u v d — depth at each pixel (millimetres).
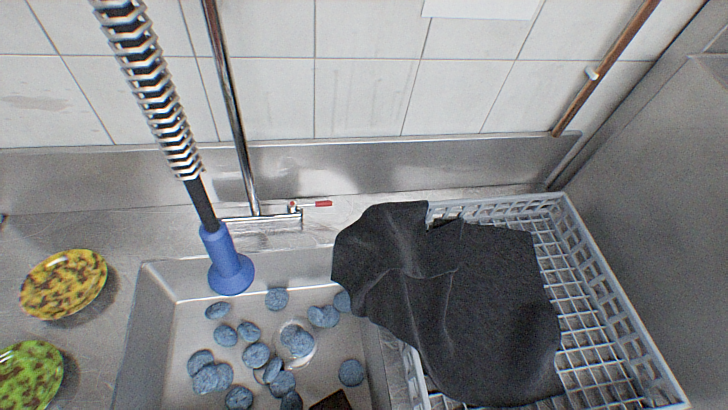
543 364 741
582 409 739
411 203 872
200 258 858
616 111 912
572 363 804
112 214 877
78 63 611
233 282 496
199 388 876
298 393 908
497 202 929
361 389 949
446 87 781
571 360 807
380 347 784
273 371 898
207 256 855
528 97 845
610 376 797
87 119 701
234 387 917
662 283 775
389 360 761
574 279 911
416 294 833
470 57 729
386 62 706
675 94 724
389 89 760
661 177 762
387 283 776
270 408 901
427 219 940
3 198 796
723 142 650
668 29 754
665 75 743
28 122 686
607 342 827
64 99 660
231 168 836
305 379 947
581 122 949
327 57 677
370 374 929
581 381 784
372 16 628
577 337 839
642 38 762
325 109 775
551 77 807
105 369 691
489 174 1026
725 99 643
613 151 872
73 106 674
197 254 844
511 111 873
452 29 672
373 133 857
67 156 732
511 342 790
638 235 822
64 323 728
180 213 900
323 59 680
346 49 670
